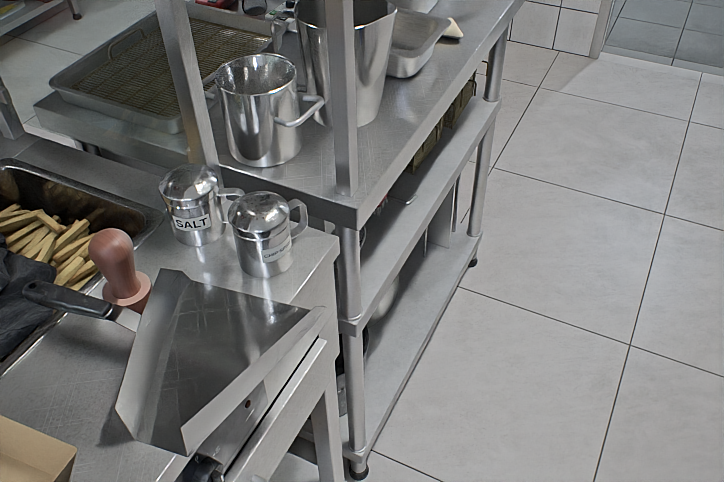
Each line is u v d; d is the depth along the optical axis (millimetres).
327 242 913
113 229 771
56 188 1024
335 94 866
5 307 860
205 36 1290
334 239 916
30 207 1087
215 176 881
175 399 740
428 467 1635
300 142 1052
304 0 1051
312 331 970
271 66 1033
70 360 781
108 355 785
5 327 837
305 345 961
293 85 976
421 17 1243
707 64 2953
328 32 809
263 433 885
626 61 2984
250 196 836
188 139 889
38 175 1027
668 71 2917
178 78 822
